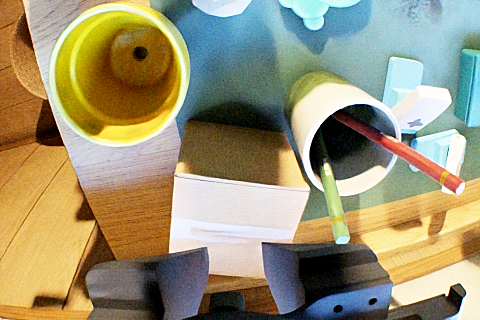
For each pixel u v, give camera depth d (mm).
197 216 249
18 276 443
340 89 238
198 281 150
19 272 452
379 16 277
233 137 298
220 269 279
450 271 332
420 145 337
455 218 384
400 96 292
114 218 377
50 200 655
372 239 395
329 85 253
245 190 240
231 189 239
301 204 249
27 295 404
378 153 260
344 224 201
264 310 349
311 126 226
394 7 271
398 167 362
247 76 304
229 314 77
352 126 271
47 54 278
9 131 1087
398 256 378
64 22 264
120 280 103
